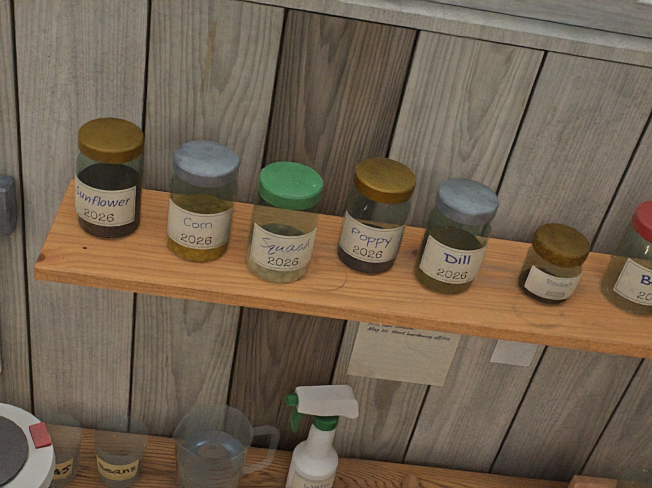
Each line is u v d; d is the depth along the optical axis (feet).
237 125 3.325
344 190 3.506
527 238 3.652
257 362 4.104
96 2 3.028
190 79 3.207
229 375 4.158
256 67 3.177
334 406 3.775
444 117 3.301
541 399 4.254
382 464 4.417
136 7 3.038
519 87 3.223
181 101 3.263
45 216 3.589
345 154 3.402
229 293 3.104
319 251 3.365
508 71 3.184
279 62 3.215
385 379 4.171
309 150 3.392
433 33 3.096
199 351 4.060
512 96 3.246
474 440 4.442
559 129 3.332
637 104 3.265
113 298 3.861
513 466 4.568
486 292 3.344
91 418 4.347
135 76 3.200
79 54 3.147
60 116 3.303
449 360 4.087
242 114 3.296
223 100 3.260
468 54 3.143
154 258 3.170
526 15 3.173
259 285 3.153
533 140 3.362
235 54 3.146
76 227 3.231
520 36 3.097
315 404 3.735
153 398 4.257
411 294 3.259
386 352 4.056
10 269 3.761
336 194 3.518
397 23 3.069
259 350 4.055
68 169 3.448
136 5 3.034
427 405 4.283
